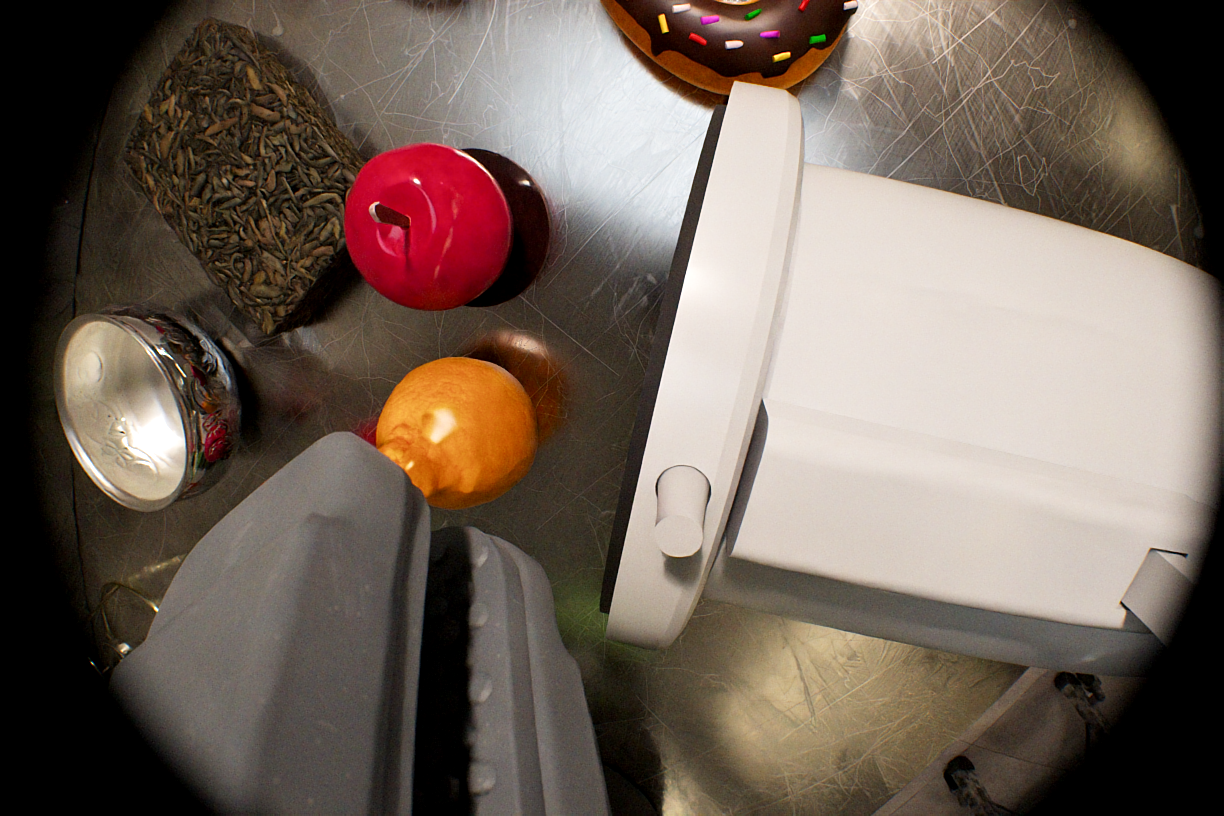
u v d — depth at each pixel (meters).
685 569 0.092
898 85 0.201
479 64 0.223
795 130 0.097
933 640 0.119
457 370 0.222
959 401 0.093
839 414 0.096
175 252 0.274
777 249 0.084
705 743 0.313
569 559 0.288
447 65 0.225
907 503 0.083
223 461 0.264
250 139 0.225
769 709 0.298
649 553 0.092
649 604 0.099
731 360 0.082
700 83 0.195
